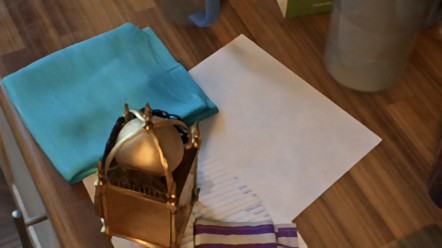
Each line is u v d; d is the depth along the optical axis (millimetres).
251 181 847
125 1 999
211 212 823
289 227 815
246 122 893
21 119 884
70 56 923
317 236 812
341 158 869
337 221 823
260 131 886
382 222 824
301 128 891
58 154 839
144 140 697
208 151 867
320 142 881
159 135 701
